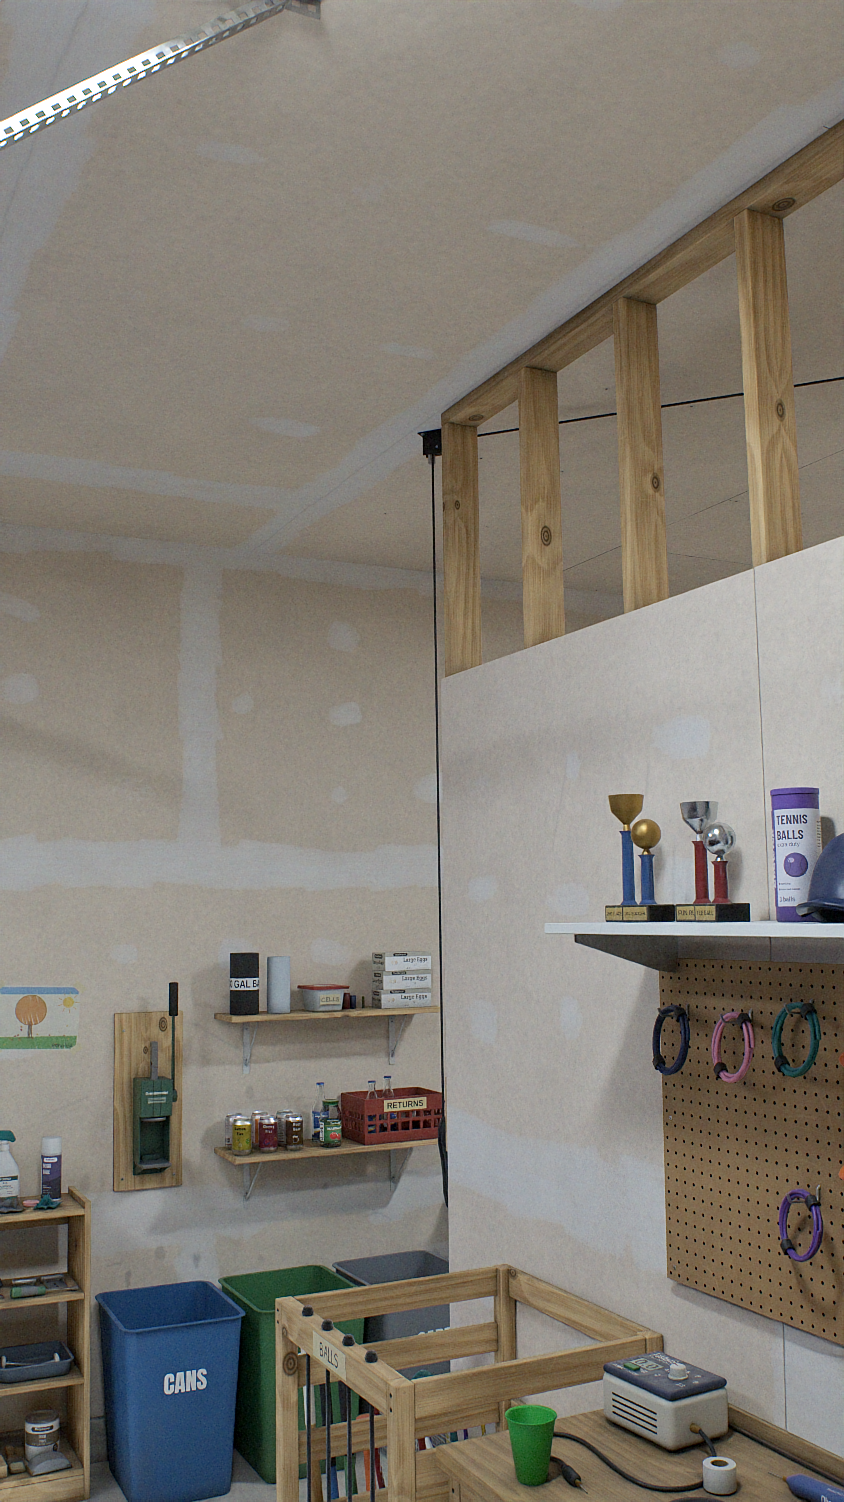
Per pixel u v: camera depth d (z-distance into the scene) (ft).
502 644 17.486
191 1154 14.813
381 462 12.898
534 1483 6.697
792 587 7.415
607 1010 8.866
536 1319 9.478
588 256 8.821
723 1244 7.573
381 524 14.979
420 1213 16.002
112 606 15.138
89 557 15.080
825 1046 6.921
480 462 12.932
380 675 16.609
